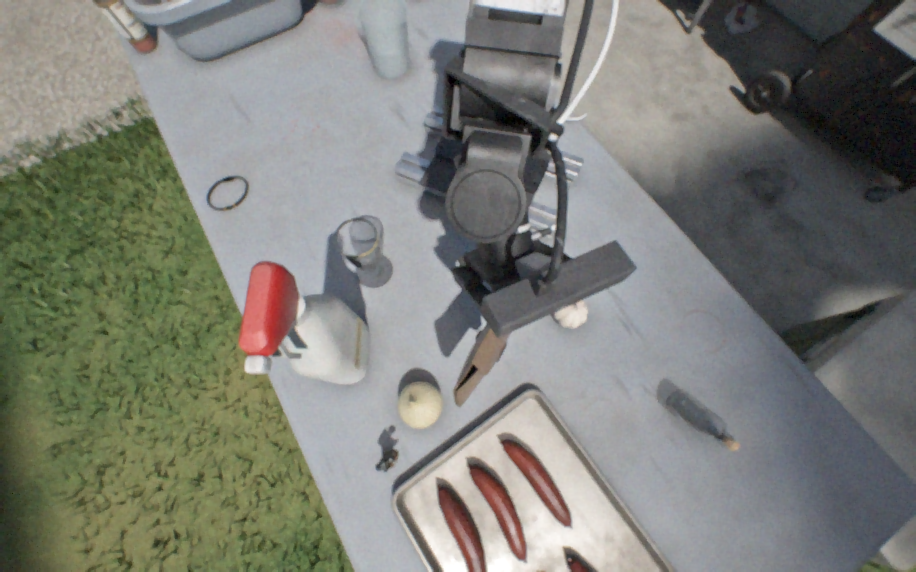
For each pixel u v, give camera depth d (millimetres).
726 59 1805
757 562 467
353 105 709
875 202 1520
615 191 653
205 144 671
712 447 512
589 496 487
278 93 715
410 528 461
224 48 726
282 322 297
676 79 1753
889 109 1331
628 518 470
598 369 546
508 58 246
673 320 574
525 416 520
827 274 1420
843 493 496
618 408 527
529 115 248
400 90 724
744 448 513
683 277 599
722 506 488
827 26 1767
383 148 675
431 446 506
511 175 225
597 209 640
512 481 492
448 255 604
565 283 264
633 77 1752
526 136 251
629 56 1799
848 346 921
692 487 495
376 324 563
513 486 490
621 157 1591
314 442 505
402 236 615
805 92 1513
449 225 624
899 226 1499
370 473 493
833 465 507
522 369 544
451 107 294
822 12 1759
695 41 1844
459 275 382
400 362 544
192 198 634
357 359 474
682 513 484
